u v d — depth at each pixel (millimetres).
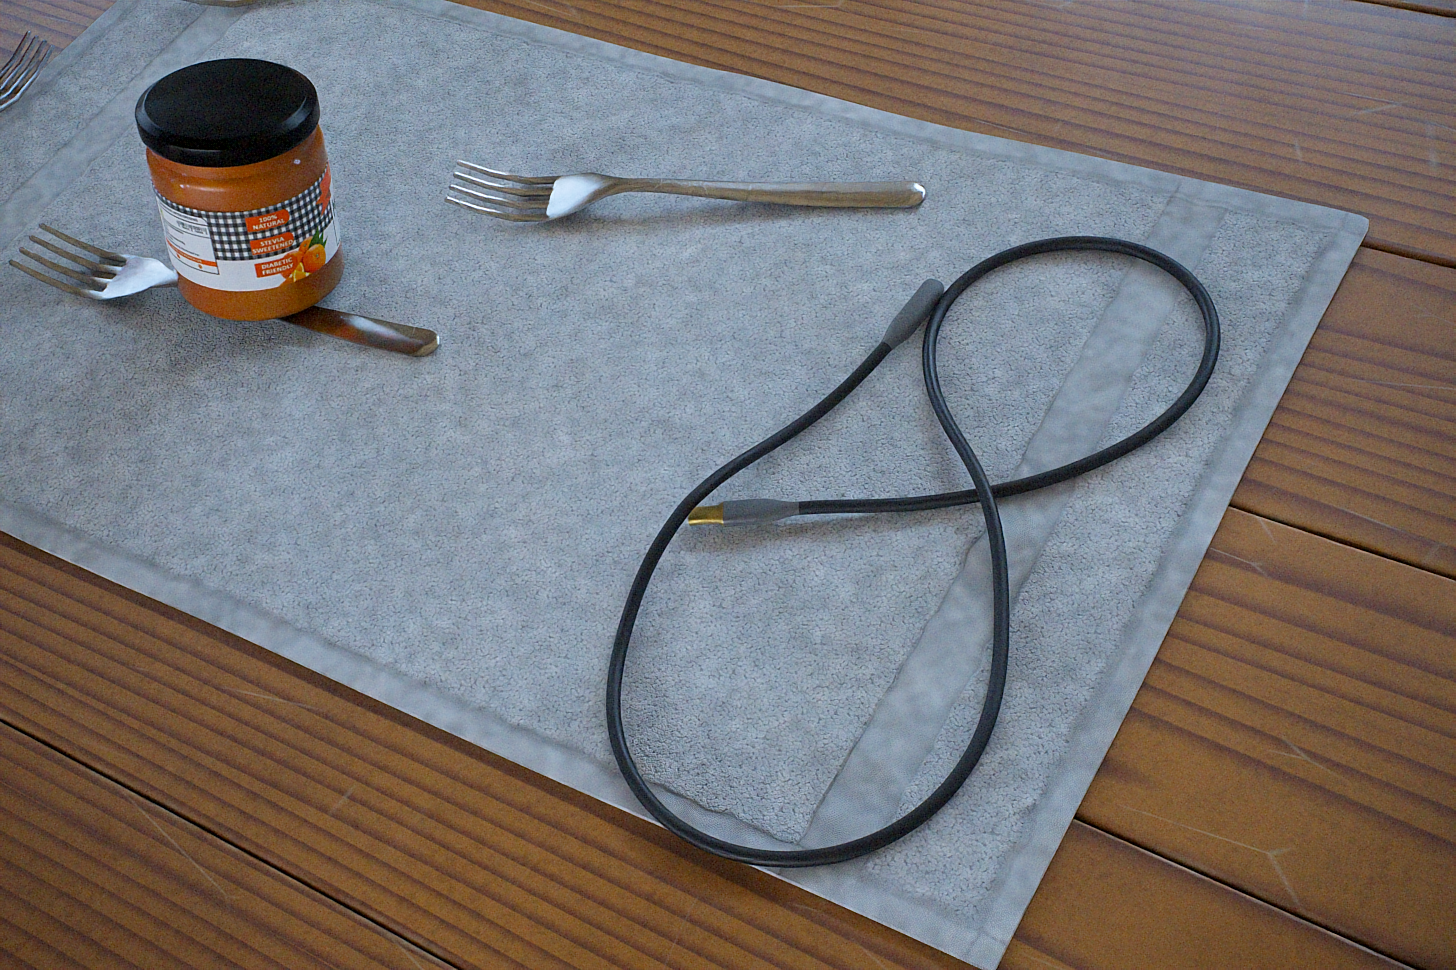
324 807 599
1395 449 615
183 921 582
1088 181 711
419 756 604
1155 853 544
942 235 706
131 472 702
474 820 586
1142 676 575
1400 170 691
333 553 661
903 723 579
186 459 702
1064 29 772
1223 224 685
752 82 781
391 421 696
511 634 626
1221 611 588
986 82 760
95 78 860
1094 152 724
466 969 556
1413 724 554
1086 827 550
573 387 691
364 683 623
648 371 690
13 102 852
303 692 628
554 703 605
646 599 625
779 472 649
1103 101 741
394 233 762
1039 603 598
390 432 693
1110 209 700
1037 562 608
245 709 628
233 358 732
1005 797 557
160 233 786
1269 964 517
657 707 598
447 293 734
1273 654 575
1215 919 527
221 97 695
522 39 827
